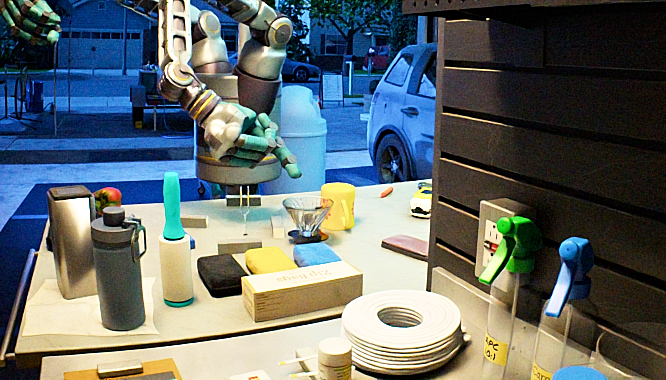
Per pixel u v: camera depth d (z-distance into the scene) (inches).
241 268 35.88
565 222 24.82
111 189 48.10
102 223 27.86
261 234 47.08
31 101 352.56
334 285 33.41
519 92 27.96
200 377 22.79
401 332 24.90
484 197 30.35
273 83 74.53
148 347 26.62
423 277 38.90
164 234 31.61
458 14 29.16
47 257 35.96
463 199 32.08
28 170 186.91
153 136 289.82
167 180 31.54
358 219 53.09
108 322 27.06
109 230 26.93
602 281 22.53
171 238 31.45
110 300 26.94
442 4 24.26
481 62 31.60
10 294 86.95
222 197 176.22
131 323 27.48
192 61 79.39
